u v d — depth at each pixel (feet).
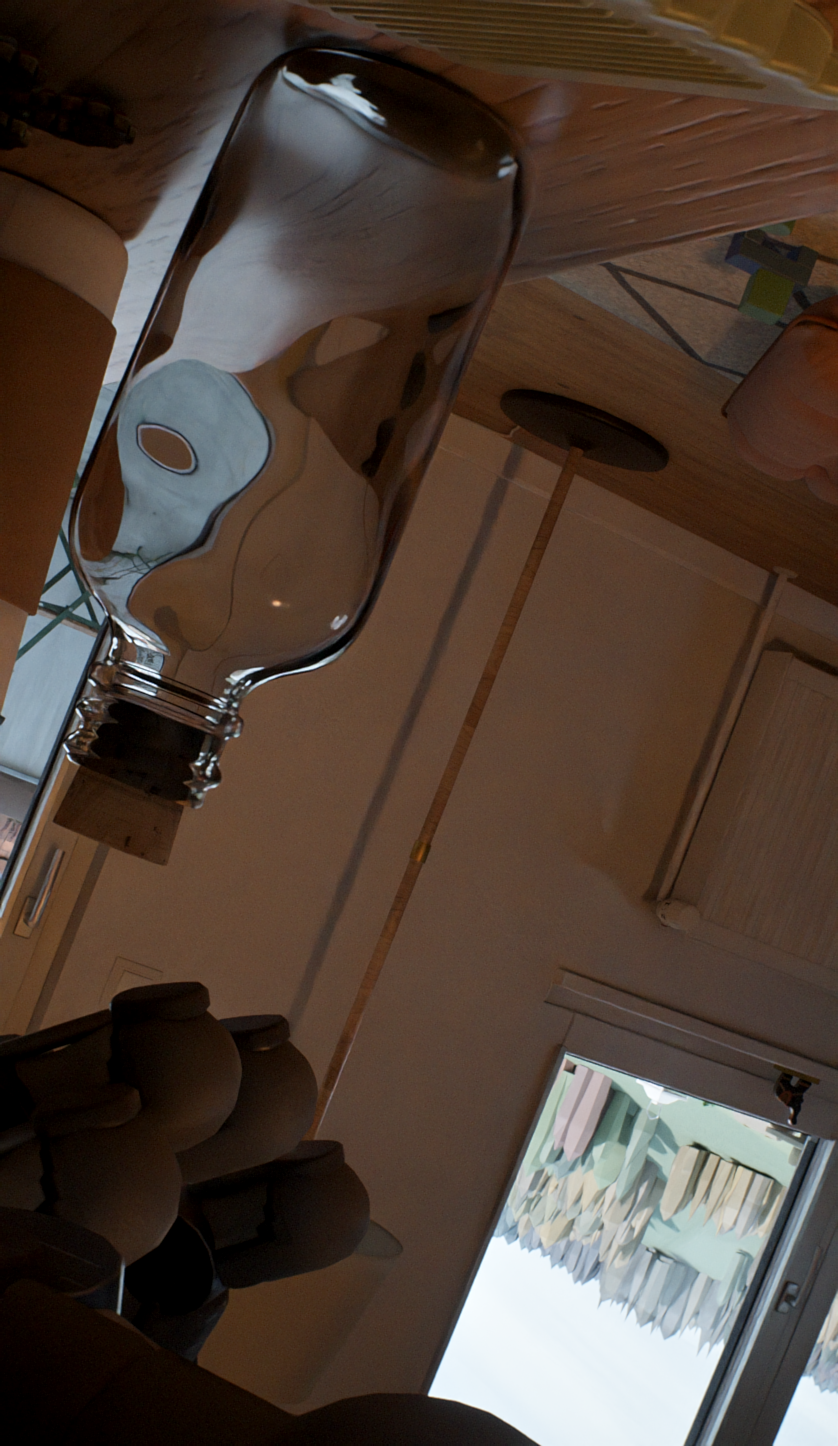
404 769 10.982
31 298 1.125
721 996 11.975
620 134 0.744
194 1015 0.551
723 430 9.025
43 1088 0.550
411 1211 11.265
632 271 7.184
